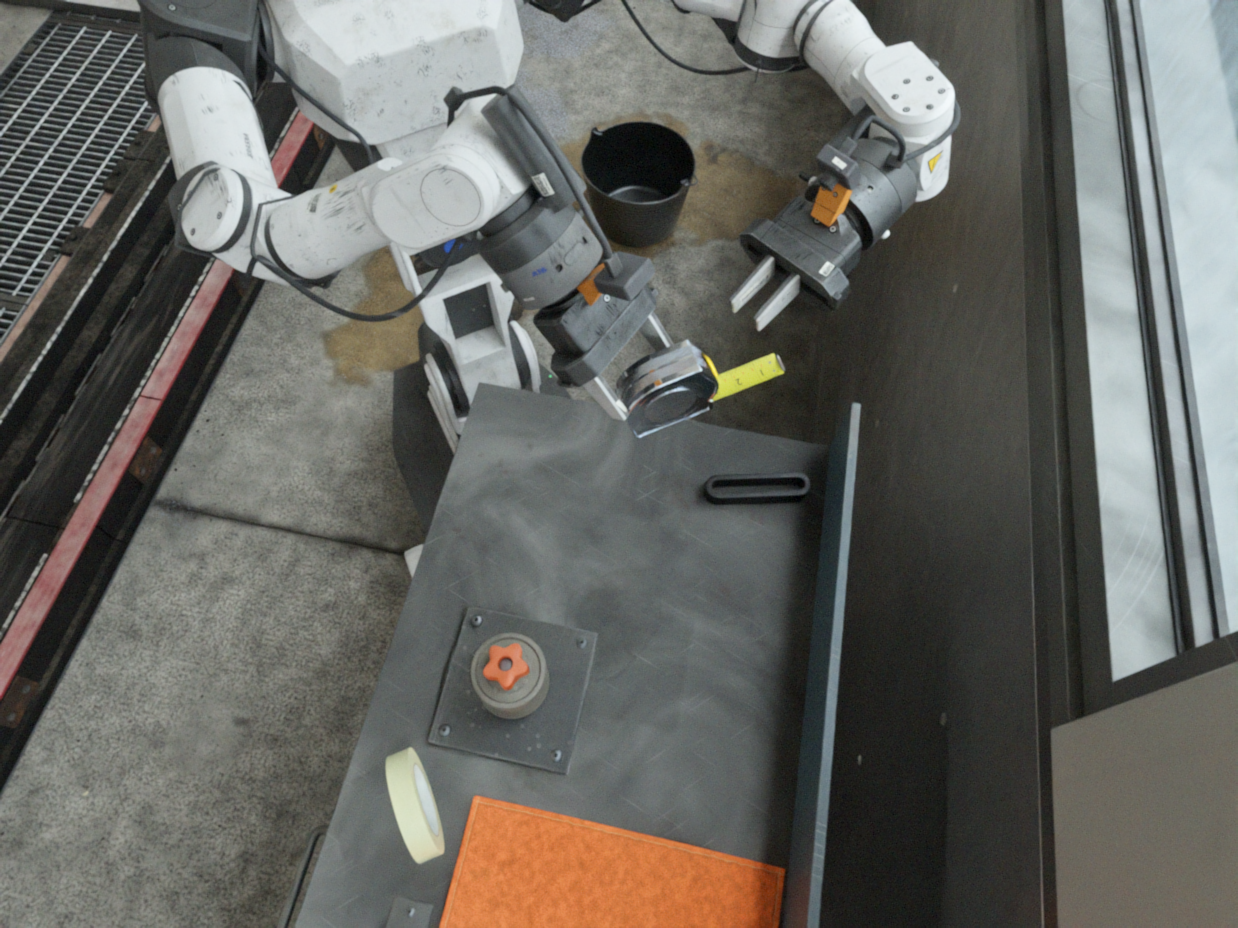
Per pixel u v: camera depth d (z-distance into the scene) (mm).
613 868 920
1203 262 907
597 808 953
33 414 2215
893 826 1068
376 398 2270
